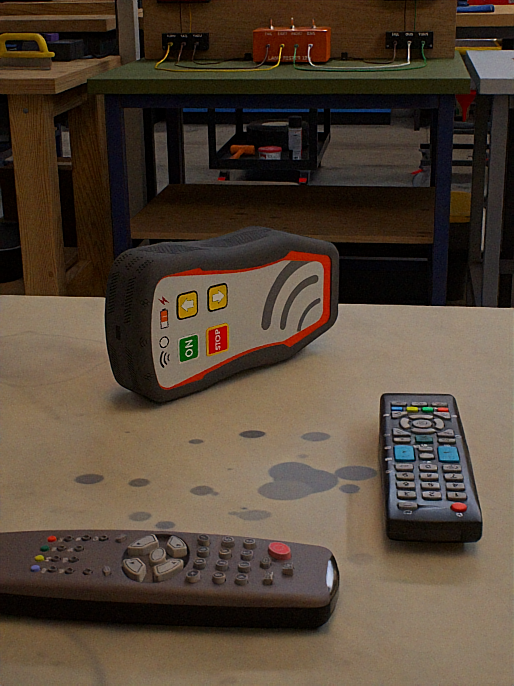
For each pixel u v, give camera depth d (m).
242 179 5.521
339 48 2.922
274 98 2.526
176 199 3.074
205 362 0.752
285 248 0.778
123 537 0.527
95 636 0.489
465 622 0.494
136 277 0.706
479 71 2.552
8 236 3.202
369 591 0.520
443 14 2.858
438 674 0.459
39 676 0.462
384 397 0.692
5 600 0.497
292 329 0.805
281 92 2.488
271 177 5.559
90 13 3.381
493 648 0.476
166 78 2.516
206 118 7.360
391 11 2.873
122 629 0.493
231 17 2.934
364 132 6.921
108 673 0.463
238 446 0.676
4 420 0.720
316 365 0.808
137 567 0.500
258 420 0.714
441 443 0.624
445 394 0.697
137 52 3.140
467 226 3.427
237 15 2.930
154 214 2.898
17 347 0.856
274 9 2.912
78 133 3.122
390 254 3.384
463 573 0.534
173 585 0.489
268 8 2.913
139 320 0.706
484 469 0.641
